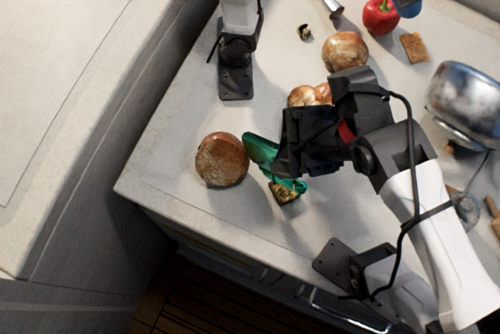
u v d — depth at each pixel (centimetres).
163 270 177.8
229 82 96.6
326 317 174.0
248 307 174.8
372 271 69.8
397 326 108.7
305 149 65.3
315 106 67.4
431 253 47.4
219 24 100.8
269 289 175.5
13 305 73.8
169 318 172.3
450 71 81.9
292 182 77.6
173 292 175.4
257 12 83.0
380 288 64.9
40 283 82.7
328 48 95.9
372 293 67.9
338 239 87.6
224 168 86.7
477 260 46.3
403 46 102.0
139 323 171.1
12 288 71.5
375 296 70.6
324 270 85.8
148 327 170.8
